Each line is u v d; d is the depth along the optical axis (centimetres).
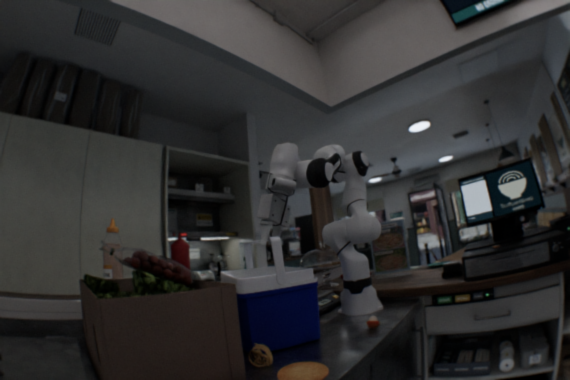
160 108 247.3
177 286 57.7
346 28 166.6
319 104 164.2
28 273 101.1
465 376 69.4
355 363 49.1
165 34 92.6
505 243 80.4
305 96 153.5
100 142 158.9
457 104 295.1
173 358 37.8
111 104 175.4
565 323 48.2
